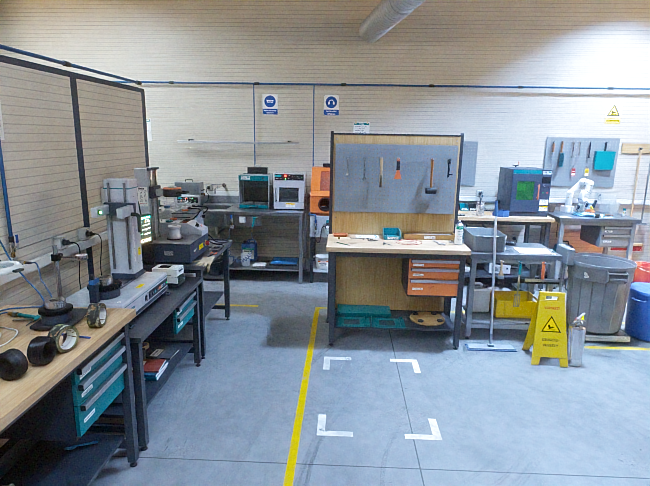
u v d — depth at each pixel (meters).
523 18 5.818
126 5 5.969
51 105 2.976
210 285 5.765
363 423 3.037
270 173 6.136
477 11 5.822
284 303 5.189
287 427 2.982
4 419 1.525
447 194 4.334
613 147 6.085
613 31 5.809
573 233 6.362
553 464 2.683
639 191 6.209
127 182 2.901
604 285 4.155
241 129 6.242
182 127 6.267
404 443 2.845
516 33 5.858
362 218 4.431
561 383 3.580
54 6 6.006
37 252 2.874
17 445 2.457
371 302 4.606
